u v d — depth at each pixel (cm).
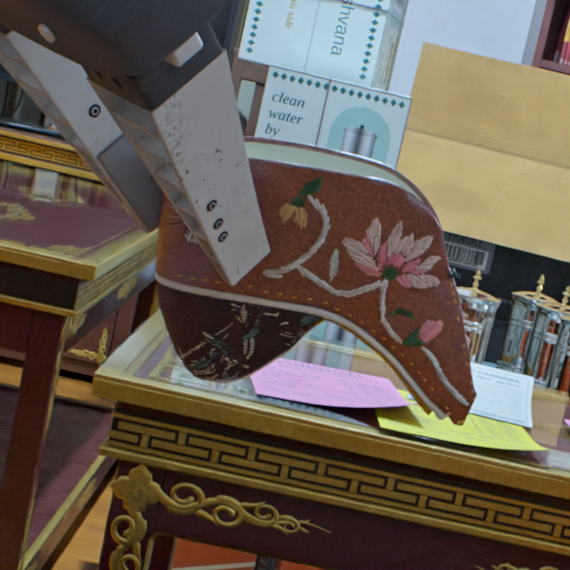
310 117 300.2
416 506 147.5
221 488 147.2
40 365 216.1
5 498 219.7
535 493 146.6
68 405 341.3
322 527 148.6
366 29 315.5
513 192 386.6
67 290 213.1
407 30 463.3
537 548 148.4
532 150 432.0
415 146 391.5
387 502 147.1
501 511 148.1
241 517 147.7
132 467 146.3
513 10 464.0
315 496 146.0
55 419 325.9
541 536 148.7
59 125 52.2
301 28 316.5
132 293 287.7
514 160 389.8
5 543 221.0
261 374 155.9
